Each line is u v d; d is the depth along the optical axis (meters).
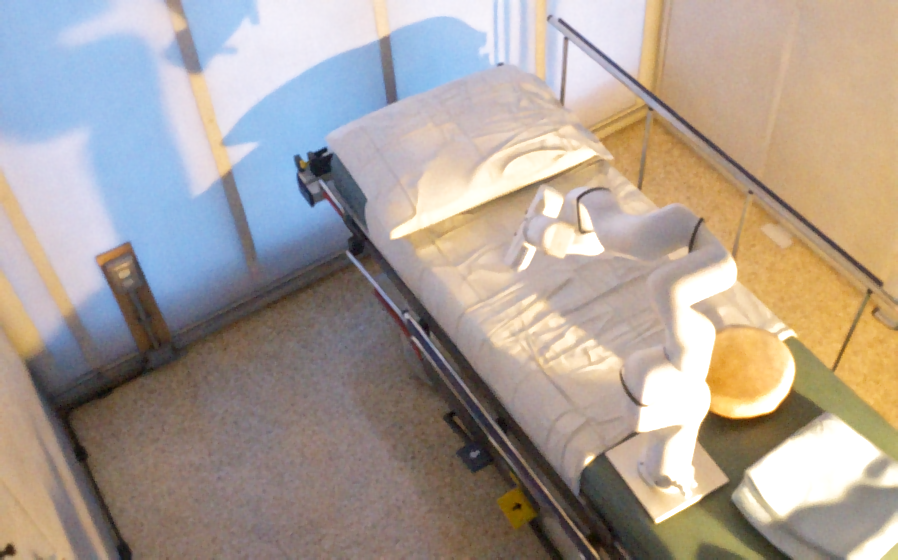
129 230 3.062
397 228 2.680
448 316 2.638
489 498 3.069
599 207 2.052
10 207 2.782
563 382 2.432
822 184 3.434
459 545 2.977
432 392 3.325
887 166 3.140
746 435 2.317
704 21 3.590
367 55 3.139
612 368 2.450
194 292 3.372
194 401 3.350
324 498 3.097
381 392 3.335
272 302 3.603
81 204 2.907
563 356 2.480
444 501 3.070
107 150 2.842
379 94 3.268
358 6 3.002
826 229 3.517
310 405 3.317
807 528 2.123
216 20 2.770
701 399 2.021
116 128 2.813
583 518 2.385
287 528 3.040
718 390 2.294
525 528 3.000
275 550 2.996
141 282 3.160
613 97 3.947
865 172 3.234
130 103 2.787
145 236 3.110
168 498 3.125
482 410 2.555
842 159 3.299
